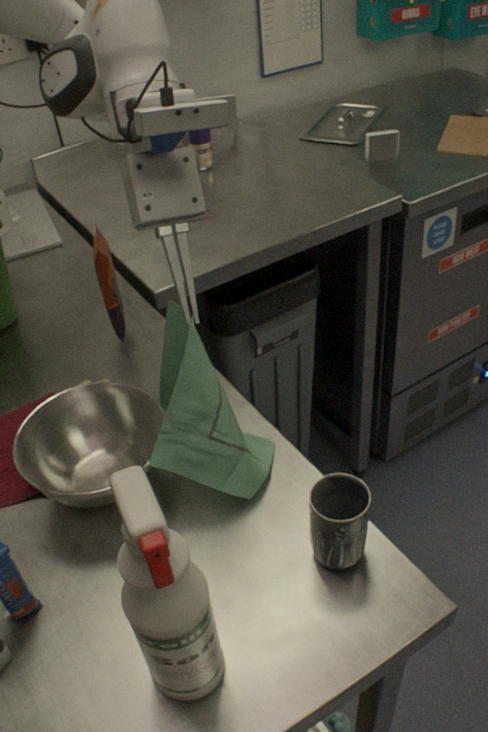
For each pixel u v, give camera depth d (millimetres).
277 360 1587
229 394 990
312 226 1334
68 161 1652
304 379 1699
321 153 1684
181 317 787
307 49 1911
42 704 647
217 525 811
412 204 1450
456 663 1534
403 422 1936
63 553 793
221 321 1431
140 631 555
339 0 1888
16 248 1371
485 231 1678
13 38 1455
